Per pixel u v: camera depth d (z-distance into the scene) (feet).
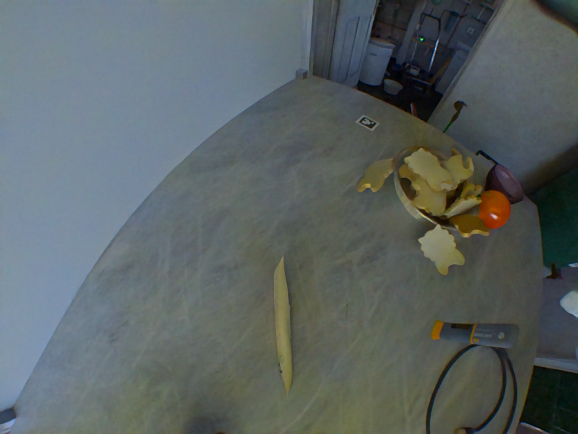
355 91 1.527
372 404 0.623
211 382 0.648
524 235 0.985
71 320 0.664
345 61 4.259
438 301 0.813
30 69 0.223
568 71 1.075
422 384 0.648
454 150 0.922
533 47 1.210
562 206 1.647
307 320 0.783
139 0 0.347
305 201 1.014
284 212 0.985
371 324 0.777
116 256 0.848
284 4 0.865
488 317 0.762
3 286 0.343
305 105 1.379
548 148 2.034
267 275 0.857
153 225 0.934
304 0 0.930
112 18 0.325
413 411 0.594
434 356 0.702
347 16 2.815
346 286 0.846
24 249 0.412
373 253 0.911
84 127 0.487
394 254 0.911
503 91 2.010
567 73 1.101
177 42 0.599
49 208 0.479
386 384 0.661
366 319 0.786
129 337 0.686
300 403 0.631
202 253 0.885
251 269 0.865
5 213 0.314
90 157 0.576
